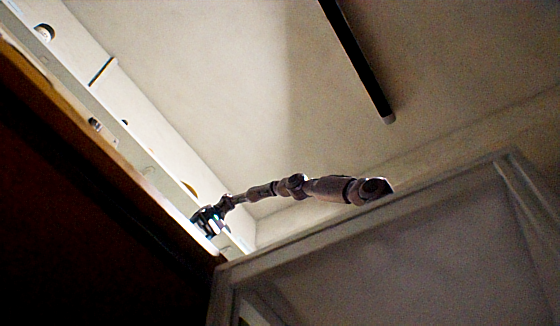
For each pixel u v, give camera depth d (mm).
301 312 850
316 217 2468
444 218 698
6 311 967
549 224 509
